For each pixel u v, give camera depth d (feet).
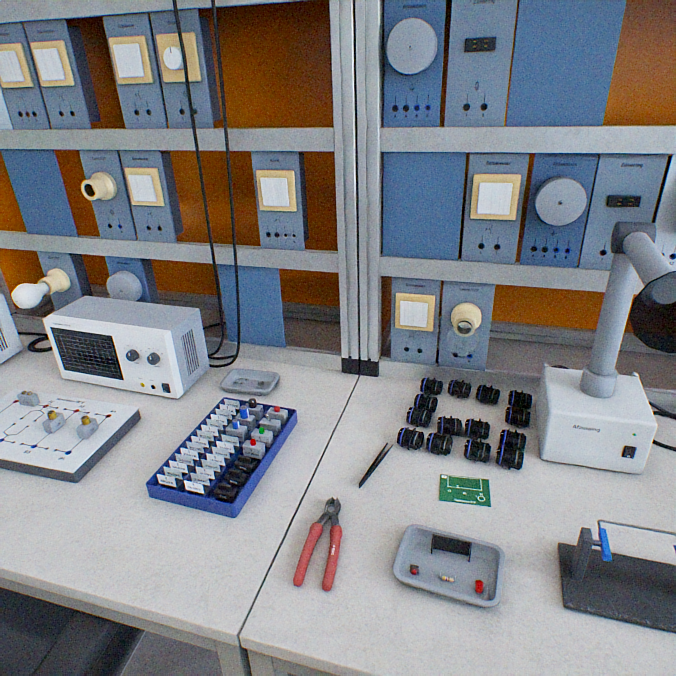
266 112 3.981
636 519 2.544
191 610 2.199
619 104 3.313
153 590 2.290
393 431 3.217
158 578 2.344
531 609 2.149
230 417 3.278
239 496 2.643
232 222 3.430
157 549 2.486
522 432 3.164
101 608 2.352
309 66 3.739
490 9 2.610
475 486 2.771
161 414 3.464
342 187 3.192
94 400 3.466
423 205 3.157
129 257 3.988
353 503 2.702
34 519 2.682
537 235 3.049
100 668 2.871
